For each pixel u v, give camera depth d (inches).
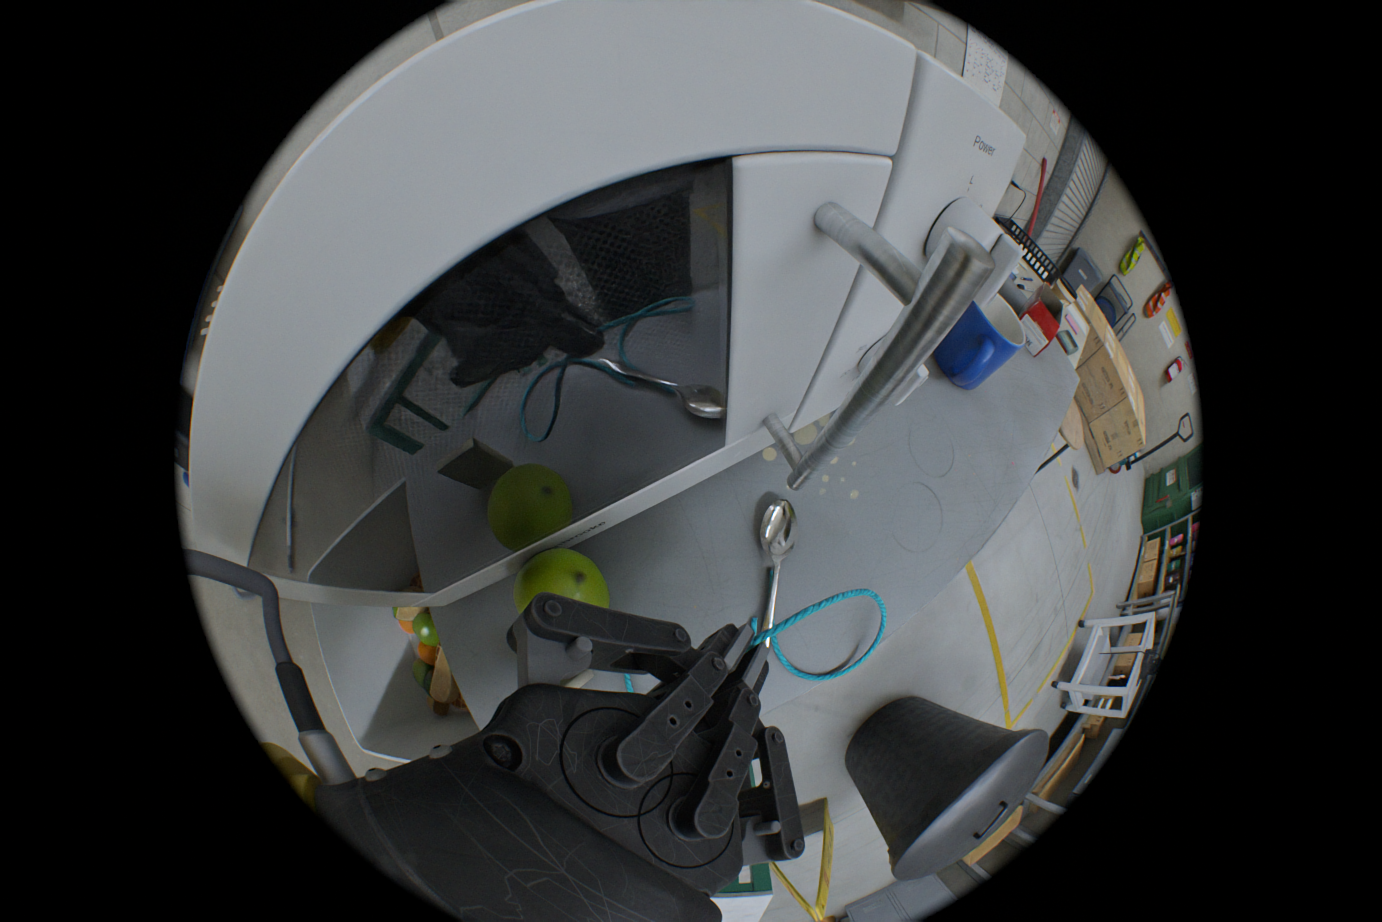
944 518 8.86
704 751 2.65
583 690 2.59
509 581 9.47
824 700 34.67
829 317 4.45
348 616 14.61
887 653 35.72
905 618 8.01
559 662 2.82
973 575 37.11
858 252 2.27
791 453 6.82
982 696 28.70
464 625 8.99
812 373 6.17
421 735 12.13
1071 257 41.37
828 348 5.64
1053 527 35.85
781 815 2.08
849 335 5.34
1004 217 23.58
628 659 4.01
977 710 27.82
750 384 5.34
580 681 7.27
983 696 28.62
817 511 9.45
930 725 21.53
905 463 9.63
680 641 3.94
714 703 4.00
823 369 6.30
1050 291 8.80
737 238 2.51
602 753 1.98
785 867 20.49
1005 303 7.38
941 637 34.88
